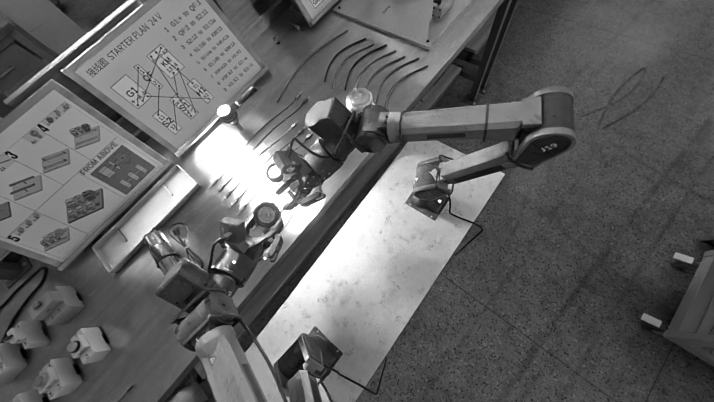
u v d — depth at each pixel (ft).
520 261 4.496
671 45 5.434
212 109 2.989
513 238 4.647
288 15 3.552
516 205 4.839
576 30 5.984
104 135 2.542
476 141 5.440
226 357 1.169
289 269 4.416
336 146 1.544
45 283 2.684
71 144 2.433
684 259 3.821
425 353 4.262
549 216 4.671
